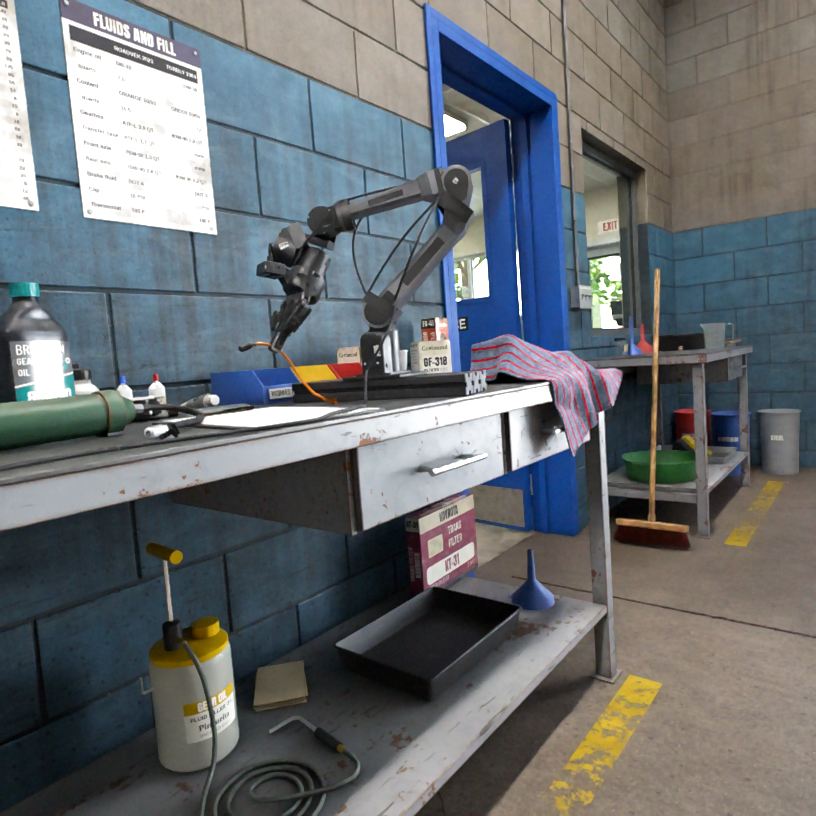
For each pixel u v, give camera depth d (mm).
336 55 1705
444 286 2099
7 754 1052
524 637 1505
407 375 1138
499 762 1373
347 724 1198
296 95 1587
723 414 4155
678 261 4438
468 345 3207
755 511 3154
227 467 668
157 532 1273
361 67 1787
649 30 4037
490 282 3056
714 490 3642
